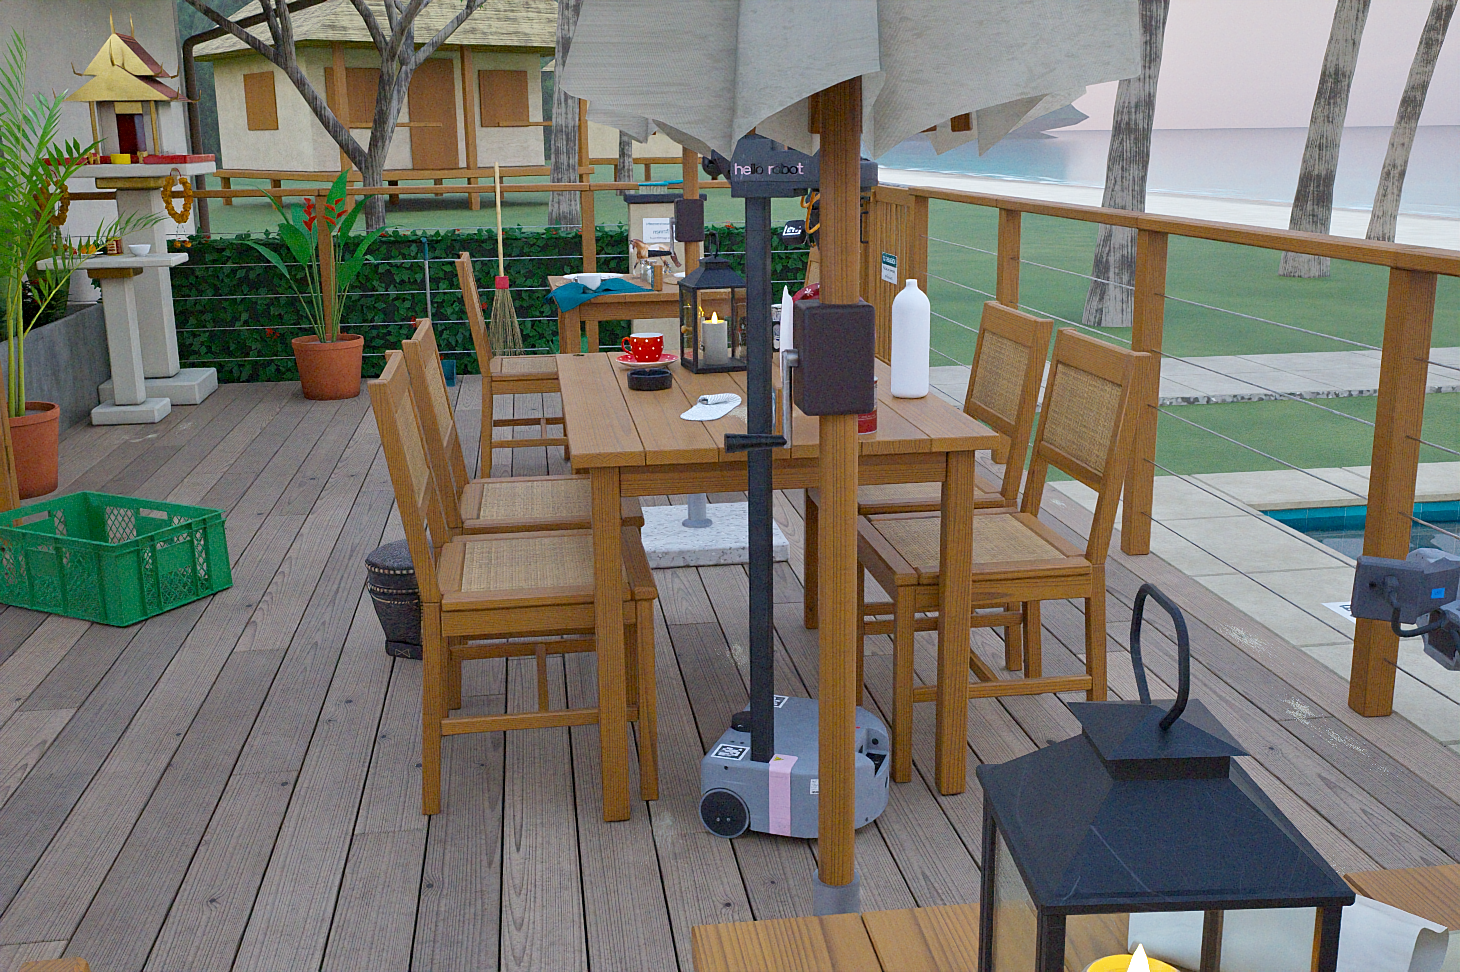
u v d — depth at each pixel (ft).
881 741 9.100
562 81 4.820
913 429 8.808
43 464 17.439
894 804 9.185
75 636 12.517
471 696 11.068
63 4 26.183
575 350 16.688
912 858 8.500
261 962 7.517
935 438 8.566
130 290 21.751
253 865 8.524
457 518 10.459
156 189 23.209
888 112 4.760
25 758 10.049
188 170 22.139
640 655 9.032
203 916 7.971
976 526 10.232
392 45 27.993
